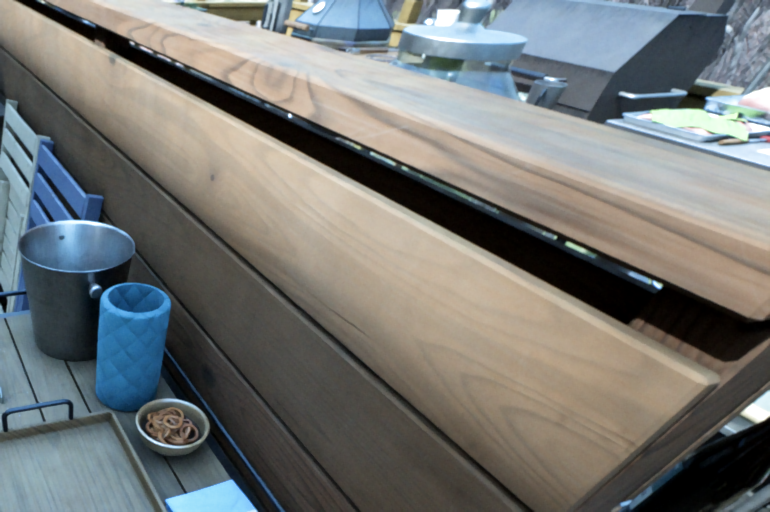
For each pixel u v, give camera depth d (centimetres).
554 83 199.0
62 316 85.6
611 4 202.0
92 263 96.0
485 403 42.1
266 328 68.0
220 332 79.2
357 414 55.8
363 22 291.3
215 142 70.6
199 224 79.3
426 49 59.1
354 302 53.0
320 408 61.2
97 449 77.0
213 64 64.4
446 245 42.6
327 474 63.3
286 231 60.6
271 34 69.1
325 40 299.3
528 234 43.6
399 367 49.3
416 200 52.3
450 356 44.2
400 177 53.5
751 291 26.1
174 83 91.4
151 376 79.7
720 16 188.5
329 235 54.4
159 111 83.5
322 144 62.4
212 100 81.7
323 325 57.9
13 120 165.6
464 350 42.9
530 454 39.6
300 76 51.6
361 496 57.6
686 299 31.0
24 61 155.2
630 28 192.2
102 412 79.5
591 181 31.4
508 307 39.0
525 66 217.6
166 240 90.2
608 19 198.4
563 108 208.6
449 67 250.3
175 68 90.4
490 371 41.2
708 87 228.9
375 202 48.4
